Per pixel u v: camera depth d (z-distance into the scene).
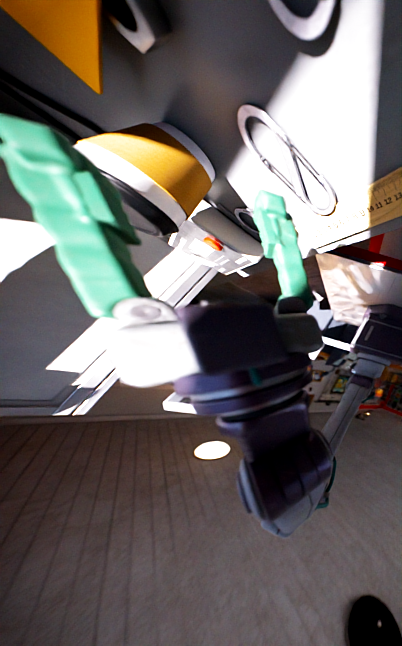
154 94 0.128
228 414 0.083
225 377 0.073
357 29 0.081
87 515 1.085
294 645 0.829
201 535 1.156
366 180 0.143
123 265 0.076
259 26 0.088
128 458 1.572
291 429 0.105
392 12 0.075
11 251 0.228
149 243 0.312
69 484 1.227
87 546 0.953
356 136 0.118
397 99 0.098
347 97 0.102
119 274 0.074
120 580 0.870
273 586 1.012
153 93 0.128
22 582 0.783
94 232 0.071
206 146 0.154
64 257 0.067
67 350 0.273
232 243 0.244
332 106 0.108
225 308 0.066
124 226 0.079
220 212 0.229
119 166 0.123
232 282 2.642
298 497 0.095
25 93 0.154
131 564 0.934
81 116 0.160
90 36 0.096
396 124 0.107
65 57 0.108
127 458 1.569
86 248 0.070
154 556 0.992
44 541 0.925
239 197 0.199
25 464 1.271
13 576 0.793
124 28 0.093
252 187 0.181
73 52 0.104
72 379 0.281
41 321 0.252
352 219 0.180
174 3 0.089
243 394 0.080
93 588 0.823
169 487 1.417
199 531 1.175
